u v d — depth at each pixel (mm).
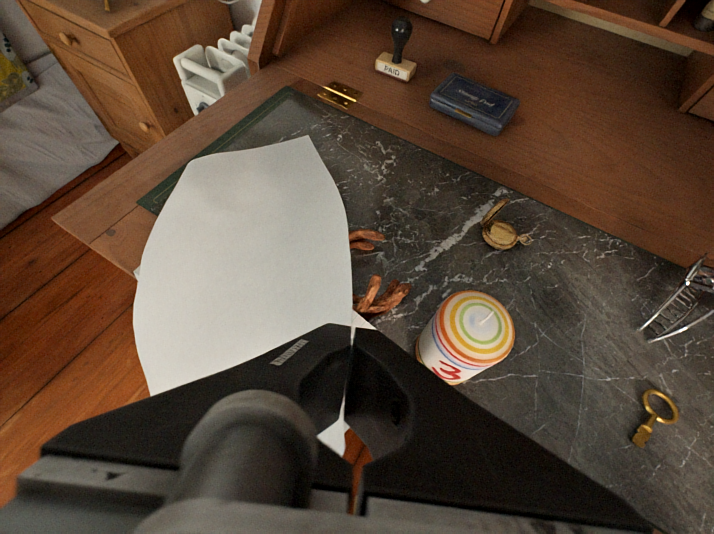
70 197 1258
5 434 874
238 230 273
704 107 444
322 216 237
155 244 279
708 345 290
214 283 254
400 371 88
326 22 521
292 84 440
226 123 394
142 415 53
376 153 383
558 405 258
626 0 444
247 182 303
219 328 234
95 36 786
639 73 503
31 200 1193
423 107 431
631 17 420
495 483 51
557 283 312
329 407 99
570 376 270
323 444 53
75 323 1027
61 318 1032
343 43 494
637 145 420
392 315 286
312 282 197
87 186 1289
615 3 437
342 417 110
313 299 187
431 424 65
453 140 403
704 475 240
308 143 336
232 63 725
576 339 286
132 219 321
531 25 556
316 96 429
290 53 473
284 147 337
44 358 972
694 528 224
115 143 1368
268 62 460
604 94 470
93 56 862
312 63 465
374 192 353
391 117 419
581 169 392
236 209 286
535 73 486
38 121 1115
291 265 225
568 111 446
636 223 356
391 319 285
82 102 1196
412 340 277
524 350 278
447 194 358
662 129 439
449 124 418
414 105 432
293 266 223
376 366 94
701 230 357
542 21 565
